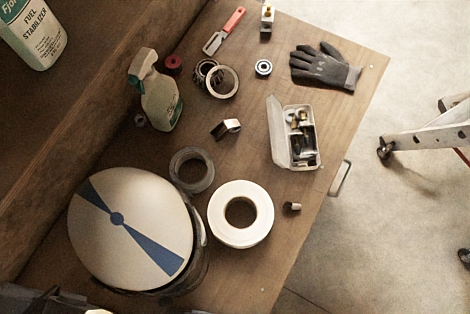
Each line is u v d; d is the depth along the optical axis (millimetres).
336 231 1775
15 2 431
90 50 540
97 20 557
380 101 1990
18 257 850
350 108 992
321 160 947
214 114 998
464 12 2161
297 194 920
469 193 1816
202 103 1010
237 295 848
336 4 2205
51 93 519
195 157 951
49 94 519
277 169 943
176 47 1072
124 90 934
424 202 1808
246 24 1090
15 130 502
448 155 1882
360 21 2161
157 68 1039
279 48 1060
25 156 489
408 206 1803
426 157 1881
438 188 1828
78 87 521
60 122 504
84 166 928
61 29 523
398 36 2120
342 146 958
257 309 837
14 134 500
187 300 848
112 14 560
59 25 517
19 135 499
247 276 861
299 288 1696
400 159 1882
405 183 1841
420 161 1876
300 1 2220
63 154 825
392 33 2128
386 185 1840
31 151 491
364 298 1675
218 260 874
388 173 1860
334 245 1754
